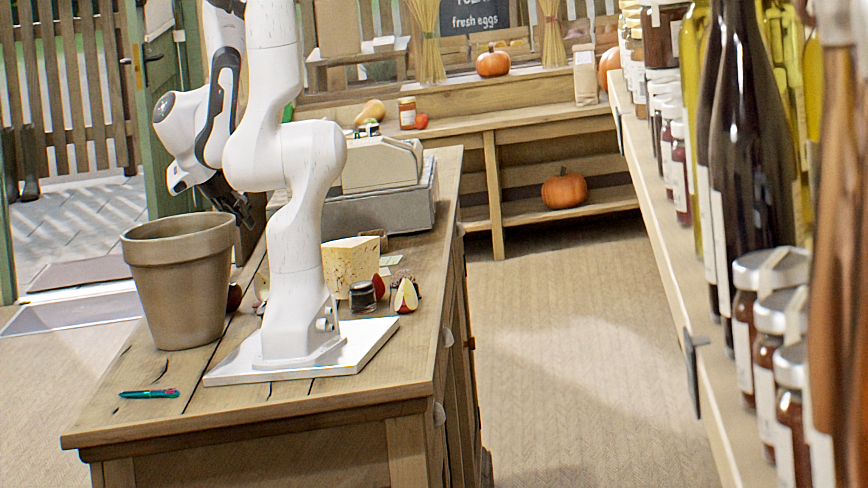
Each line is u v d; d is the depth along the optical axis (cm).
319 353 404.9
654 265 896.1
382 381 391.5
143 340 444.5
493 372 765.2
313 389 391.9
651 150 271.1
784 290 150.9
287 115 960.1
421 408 392.2
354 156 513.6
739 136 170.3
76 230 1135.9
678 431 672.5
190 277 428.3
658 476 632.7
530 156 991.3
